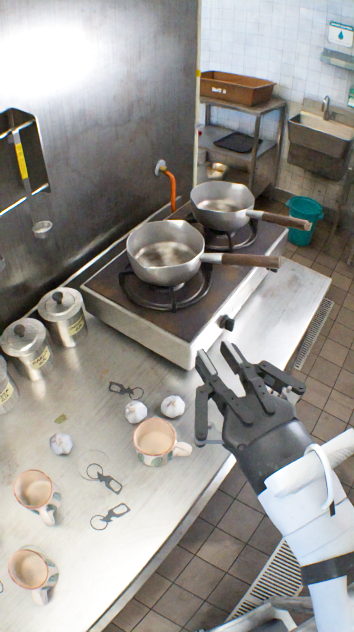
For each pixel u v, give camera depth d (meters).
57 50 0.613
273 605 0.993
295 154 2.301
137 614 1.086
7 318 0.896
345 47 1.753
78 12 0.582
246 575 1.200
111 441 0.785
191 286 0.929
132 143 0.992
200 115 2.823
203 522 1.364
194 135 1.246
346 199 2.179
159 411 0.837
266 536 1.312
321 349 1.950
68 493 0.699
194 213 1.017
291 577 1.177
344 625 0.197
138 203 1.161
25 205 0.787
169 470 0.743
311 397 1.754
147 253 0.945
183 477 0.732
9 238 0.792
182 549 1.285
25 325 0.848
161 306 0.886
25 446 0.765
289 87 2.224
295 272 1.153
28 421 0.807
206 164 3.048
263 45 2.081
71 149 0.818
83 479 0.723
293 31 1.874
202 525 1.355
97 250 1.099
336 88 2.020
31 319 0.866
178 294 0.910
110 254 1.107
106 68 0.755
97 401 0.851
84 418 0.820
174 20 0.822
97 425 0.810
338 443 0.273
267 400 0.363
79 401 0.849
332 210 2.707
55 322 0.874
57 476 0.723
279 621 0.877
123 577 0.584
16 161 0.696
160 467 0.747
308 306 1.055
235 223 0.987
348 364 1.880
